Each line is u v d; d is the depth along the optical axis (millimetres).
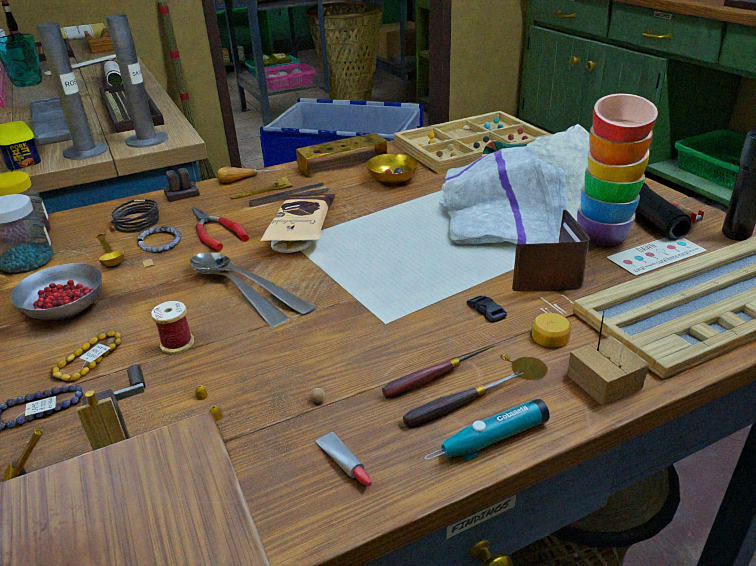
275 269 807
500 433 534
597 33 2292
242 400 605
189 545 224
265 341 681
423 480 516
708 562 1008
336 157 1122
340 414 584
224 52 4787
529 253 712
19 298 731
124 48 994
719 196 2043
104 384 633
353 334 685
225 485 246
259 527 485
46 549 225
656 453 666
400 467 529
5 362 670
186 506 238
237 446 556
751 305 672
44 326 722
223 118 2325
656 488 982
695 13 1910
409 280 770
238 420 583
